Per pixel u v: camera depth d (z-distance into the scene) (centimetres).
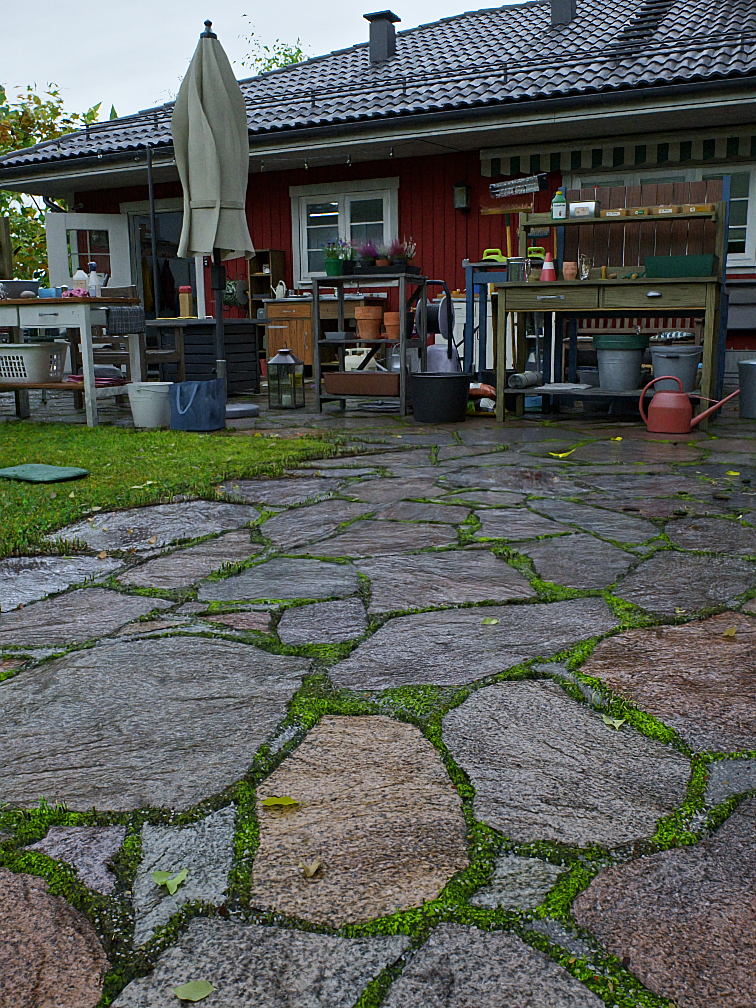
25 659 156.7
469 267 571.5
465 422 526.4
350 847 99.4
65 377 1055.9
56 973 79.9
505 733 126.8
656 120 770.0
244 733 127.6
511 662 153.3
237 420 550.7
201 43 529.8
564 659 153.9
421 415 527.8
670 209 491.9
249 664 154.0
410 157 934.3
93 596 193.7
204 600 189.9
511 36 1035.6
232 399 706.7
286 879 93.6
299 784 113.4
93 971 80.2
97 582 204.8
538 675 146.6
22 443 450.4
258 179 1020.1
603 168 849.6
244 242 549.9
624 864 95.4
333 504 291.1
